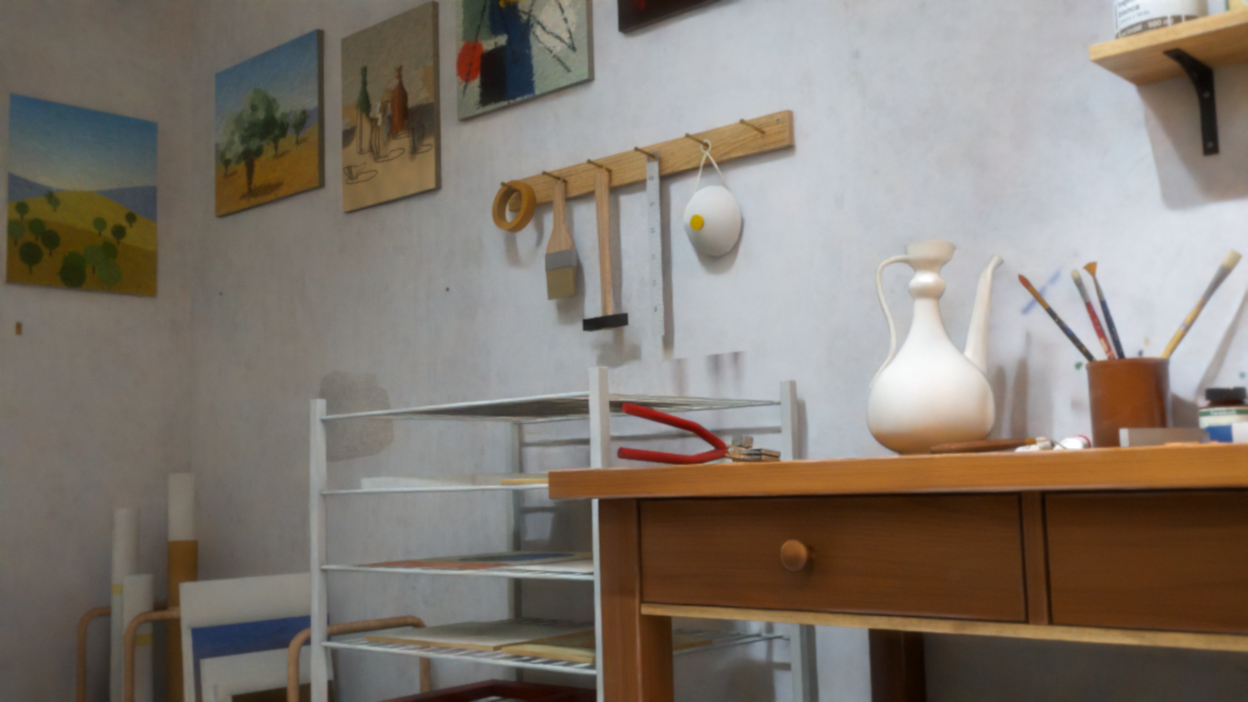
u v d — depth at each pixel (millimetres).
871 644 1889
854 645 2011
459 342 2688
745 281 2194
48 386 3136
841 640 2028
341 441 2945
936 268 1772
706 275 2252
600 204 2359
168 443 3353
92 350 3225
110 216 3270
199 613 2644
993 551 1168
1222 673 1646
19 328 3096
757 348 2169
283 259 3150
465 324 2679
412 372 2788
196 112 3473
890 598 1236
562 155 2511
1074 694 1773
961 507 1192
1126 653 1729
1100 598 1100
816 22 2124
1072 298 1806
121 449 3258
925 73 1982
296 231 3118
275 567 3100
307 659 2761
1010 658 1838
